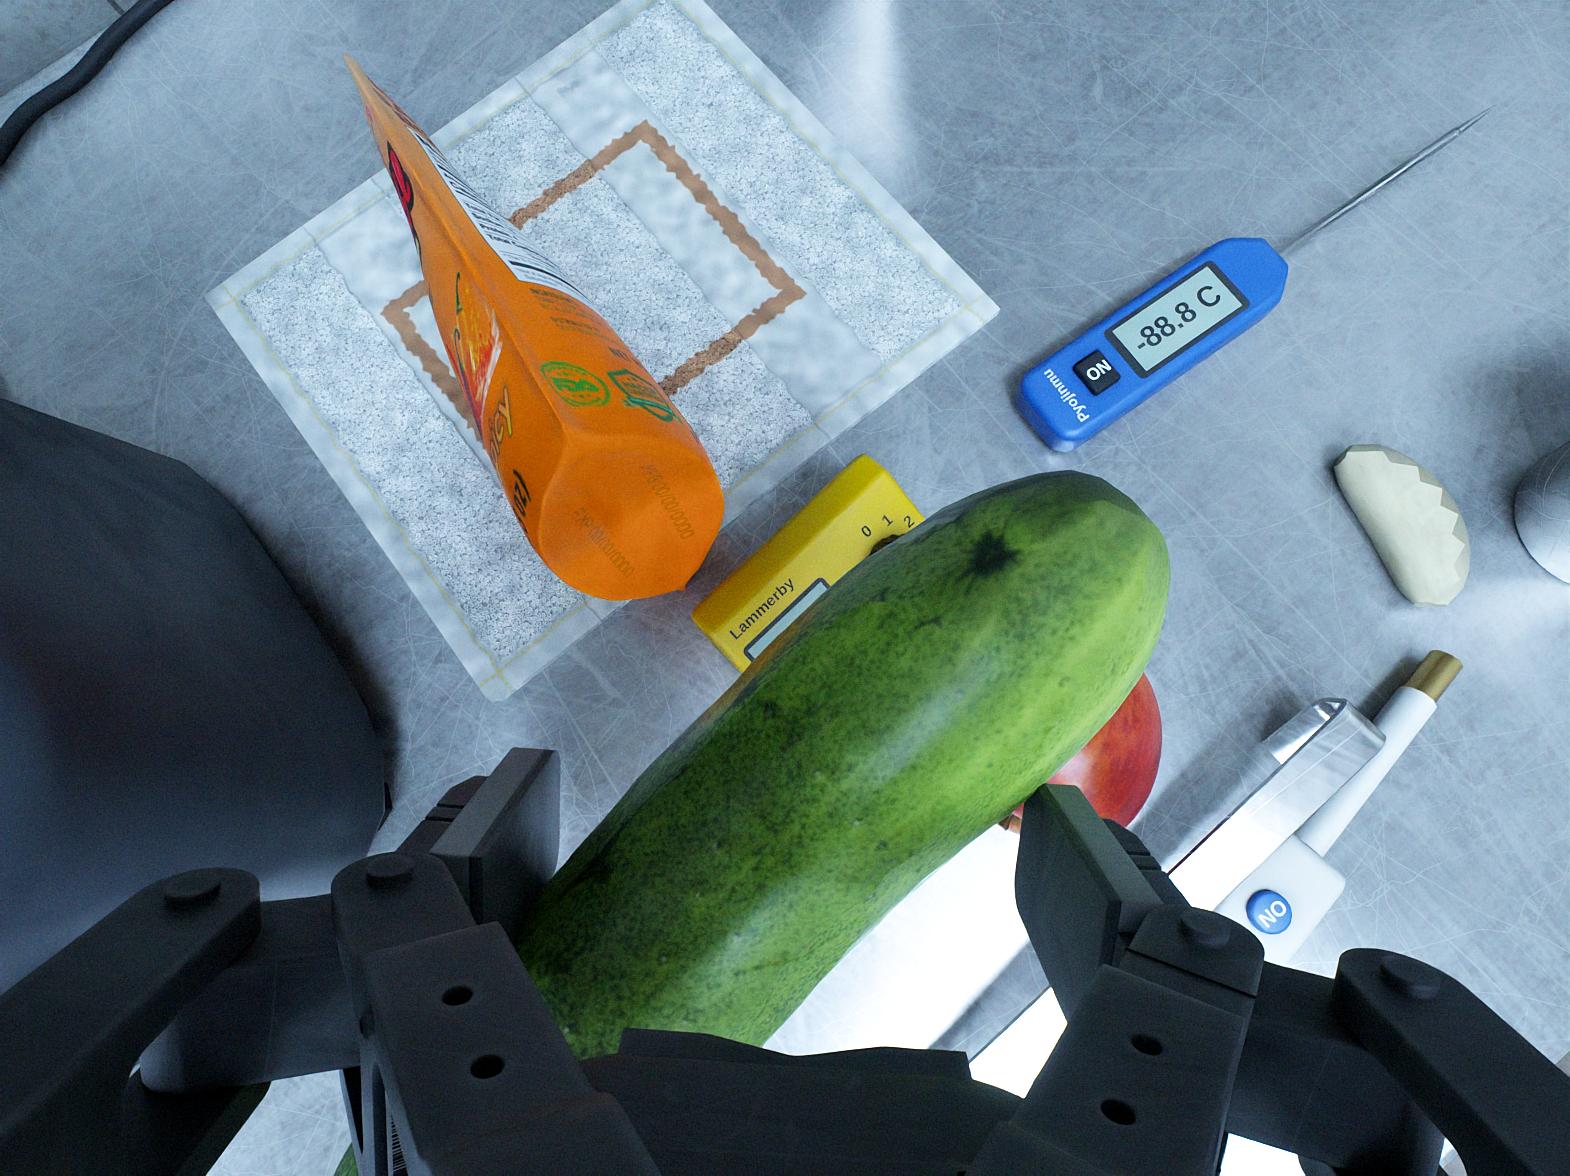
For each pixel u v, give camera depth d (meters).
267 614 0.306
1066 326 0.362
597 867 0.127
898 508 0.311
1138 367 0.337
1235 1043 0.074
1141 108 0.380
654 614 0.347
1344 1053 0.090
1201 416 0.351
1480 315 0.353
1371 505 0.328
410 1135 0.060
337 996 0.094
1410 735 0.309
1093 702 0.133
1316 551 0.337
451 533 0.354
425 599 0.349
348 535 0.360
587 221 0.379
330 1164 0.313
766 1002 0.124
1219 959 0.094
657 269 0.372
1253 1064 0.093
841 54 0.393
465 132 0.391
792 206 0.375
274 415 0.373
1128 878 0.111
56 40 0.430
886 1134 0.070
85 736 0.205
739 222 0.375
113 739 0.212
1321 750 0.290
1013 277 0.367
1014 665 0.126
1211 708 0.328
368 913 0.092
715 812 0.124
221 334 0.382
